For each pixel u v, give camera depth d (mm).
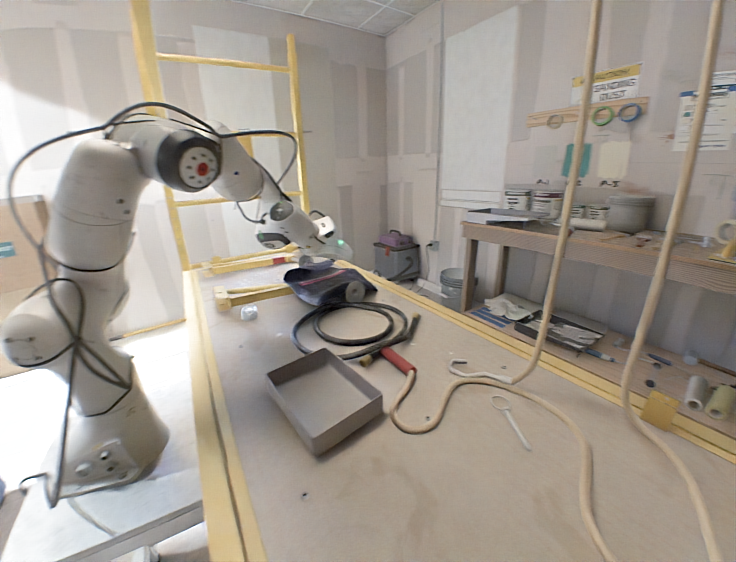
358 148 3044
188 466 533
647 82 1341
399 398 531
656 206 1435
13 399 1565
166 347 2104
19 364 357
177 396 719
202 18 2016
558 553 297
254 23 2211
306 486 391
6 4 1421
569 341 1563
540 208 1788
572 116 1660
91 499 465
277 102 2482
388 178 3331
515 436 450
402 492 378
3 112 1570
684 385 1232
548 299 467
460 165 2456
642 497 341
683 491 340
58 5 1564
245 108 2358
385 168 3300
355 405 529
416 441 454
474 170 2350
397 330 786
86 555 392
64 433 356
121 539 416
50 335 363
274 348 727
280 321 864
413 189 3020
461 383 567
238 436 475
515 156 2036
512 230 1573
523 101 1898
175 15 1923
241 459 433
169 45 1960
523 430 460
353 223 3262
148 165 432
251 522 346
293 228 772
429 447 442
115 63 1823
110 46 1779
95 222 394
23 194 1738
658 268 370
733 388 1169
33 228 1681
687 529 298
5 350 344
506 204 1981
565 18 1564
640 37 1313
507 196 1961
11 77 1545
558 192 1715
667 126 1321
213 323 868
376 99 3001
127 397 507
